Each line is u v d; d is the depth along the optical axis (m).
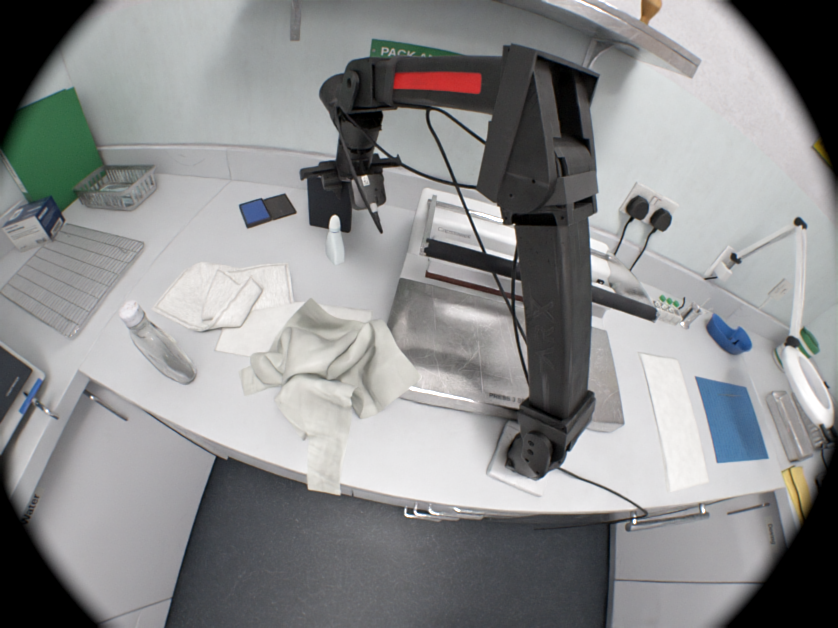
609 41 0.306
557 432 0.272
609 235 0.659
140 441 0.552
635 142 0.487
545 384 0.274
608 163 0.542
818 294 0.555
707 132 0.406
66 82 0.427
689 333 0.643
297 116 0.579
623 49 0.329
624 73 0.390
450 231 0.501
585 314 0.245
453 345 0.444
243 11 0.385
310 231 0.610
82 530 0.329
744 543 0.435
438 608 0.837
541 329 0.253
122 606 0.382
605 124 0.480
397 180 0.650
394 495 0.348
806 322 0.658
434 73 0.223
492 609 0.845
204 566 0.765
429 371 0.412
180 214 0.588
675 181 0.516
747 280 0.634
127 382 0.349
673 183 0.522
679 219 0.582
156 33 0.392
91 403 0.397
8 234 0.374
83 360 0.343
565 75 0.192
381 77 0.273
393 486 0.354
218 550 0.822
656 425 0.458
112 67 0.436
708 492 0.375
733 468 0.408
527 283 0.248
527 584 0.916
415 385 0.396
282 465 0.344
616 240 0.653
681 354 0.587
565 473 0.390
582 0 0.222
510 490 0.369
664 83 0.373
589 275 0.237
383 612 0.805
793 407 0.506
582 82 0.180
